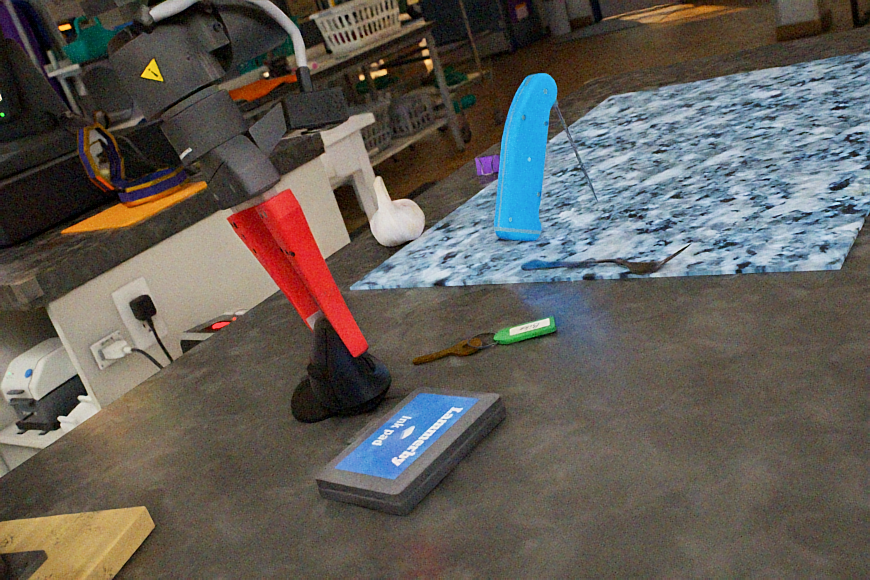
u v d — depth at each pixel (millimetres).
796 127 924
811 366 515
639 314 644
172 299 1613
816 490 419
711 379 535
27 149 1817
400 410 580
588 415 539
